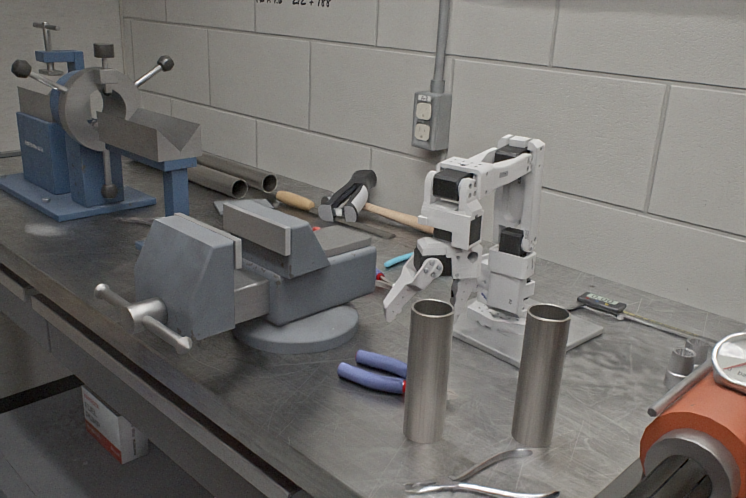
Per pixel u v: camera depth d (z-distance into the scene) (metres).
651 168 1.104
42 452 1.838
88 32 2.092
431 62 1.361
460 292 0.783
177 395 0.905
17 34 1.958
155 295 0.808
